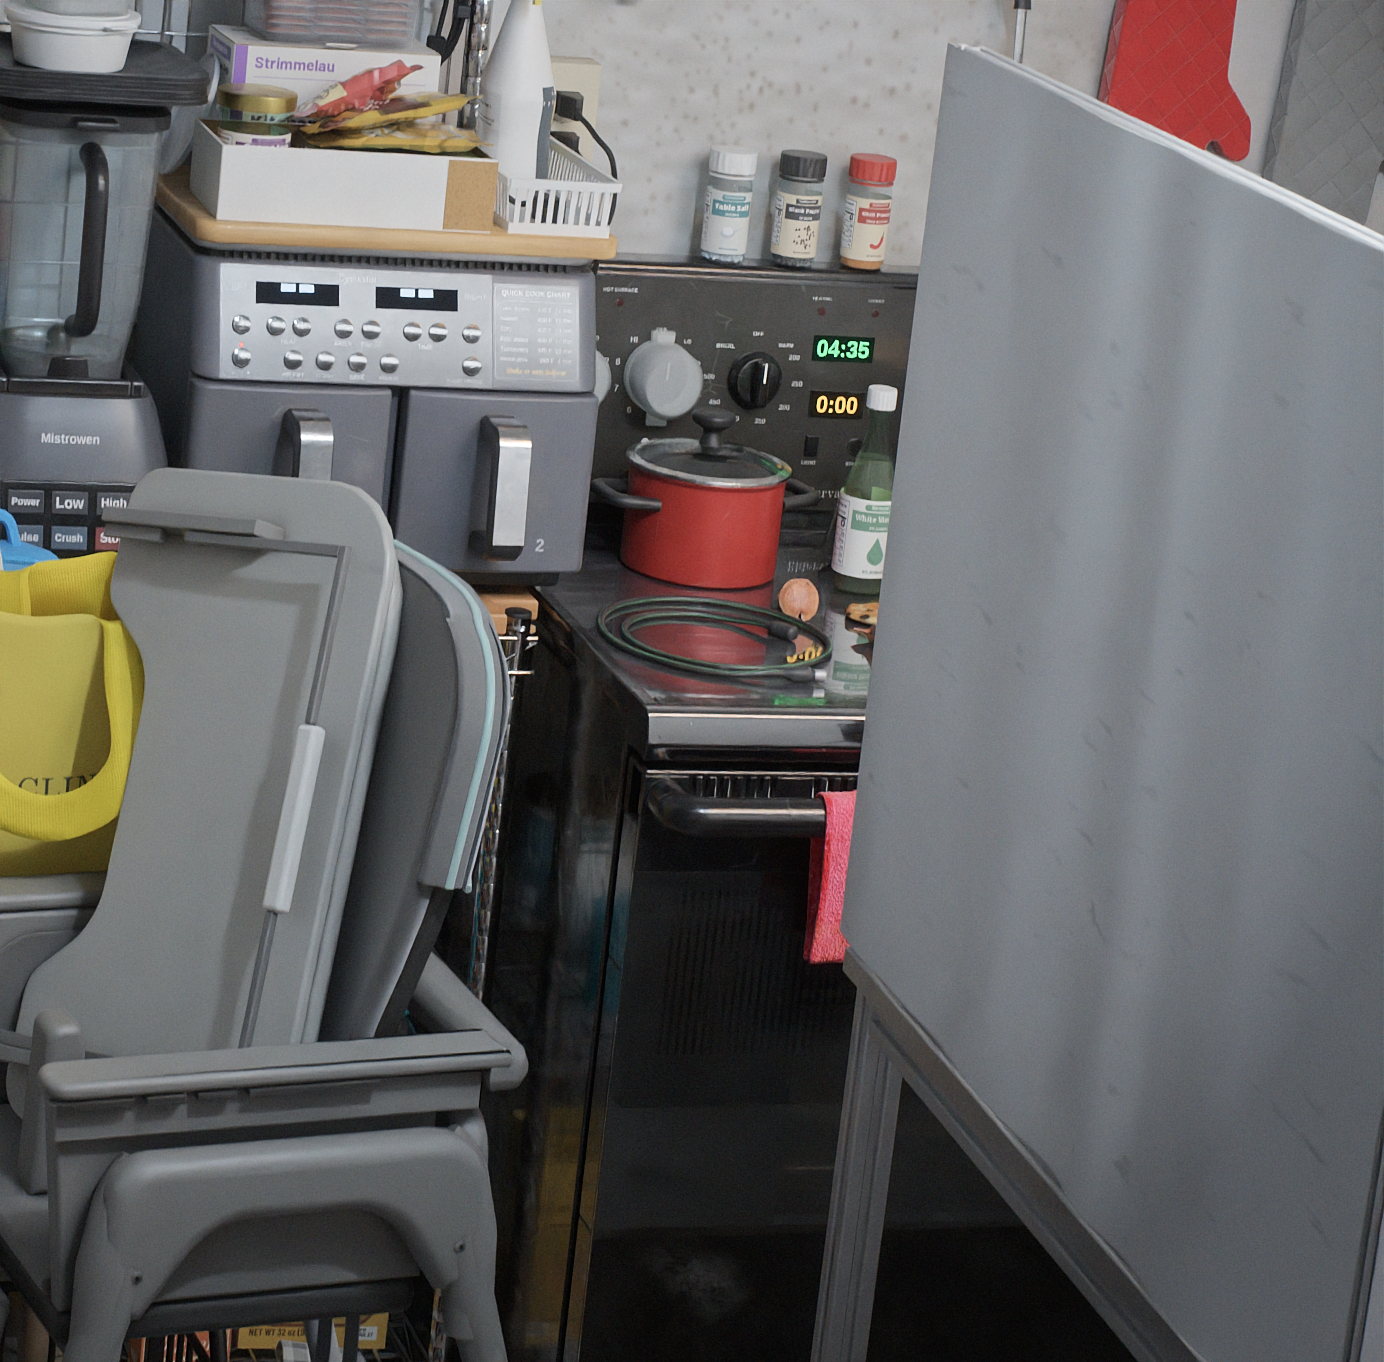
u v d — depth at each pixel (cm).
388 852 312.6
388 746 316.6
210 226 365.5
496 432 368.9
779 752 357.0
